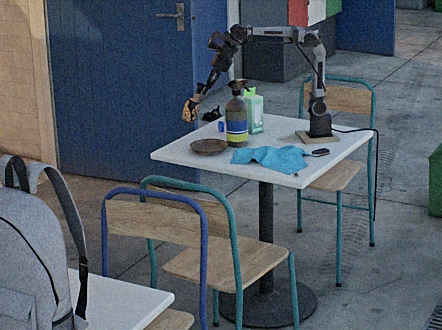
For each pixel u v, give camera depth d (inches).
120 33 184.98
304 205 182.67
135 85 187.87
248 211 180.41
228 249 123.61
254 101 135.35
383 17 305.26
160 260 159.85
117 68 188.21
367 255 159.65
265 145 132.10
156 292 89.25
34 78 202.54
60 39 191.49
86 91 193.39
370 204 159.13
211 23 259.54
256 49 276.48
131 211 107.57
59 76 194.92
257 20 272.04
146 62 184.89
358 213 177.98
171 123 187.55
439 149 171.78
